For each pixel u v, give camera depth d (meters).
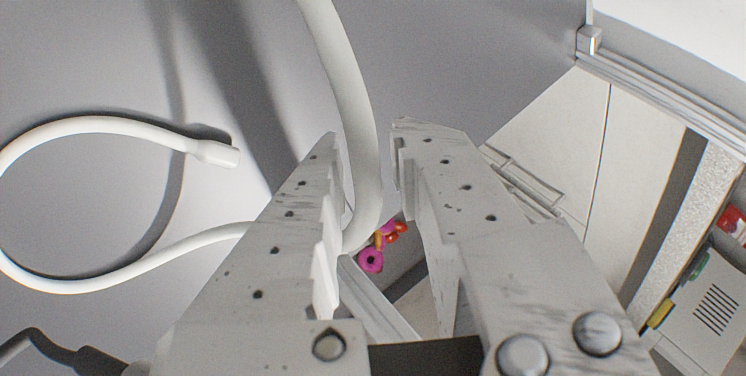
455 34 0.260
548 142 0.660
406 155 0.095
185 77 0.180
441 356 0.053
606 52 0.338
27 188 0.158
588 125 0.549
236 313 0.064
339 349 0.051
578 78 0.510
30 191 0.159
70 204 0.175
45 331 0.197
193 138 0.198
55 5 0.131
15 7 0.121
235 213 0.237
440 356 0.053
